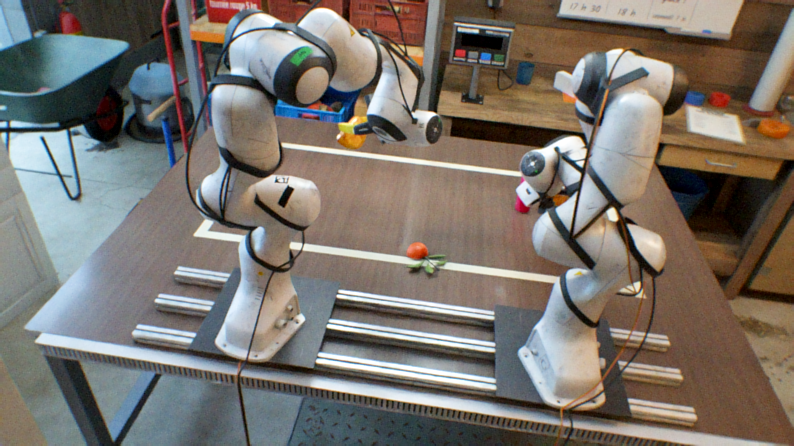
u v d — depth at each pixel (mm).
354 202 1824
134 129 3791
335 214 1761
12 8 3260
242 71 916
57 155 3443
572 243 1044
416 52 2158
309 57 862
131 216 1681
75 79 2791
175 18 5012
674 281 1596
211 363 1251
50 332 1288
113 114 3529
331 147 2126
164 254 1546
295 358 1230
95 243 2767
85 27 3823
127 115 3960
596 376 1163
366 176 1966
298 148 2102
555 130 2909
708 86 2655
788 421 1217
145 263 1510
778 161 2271
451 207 1838
